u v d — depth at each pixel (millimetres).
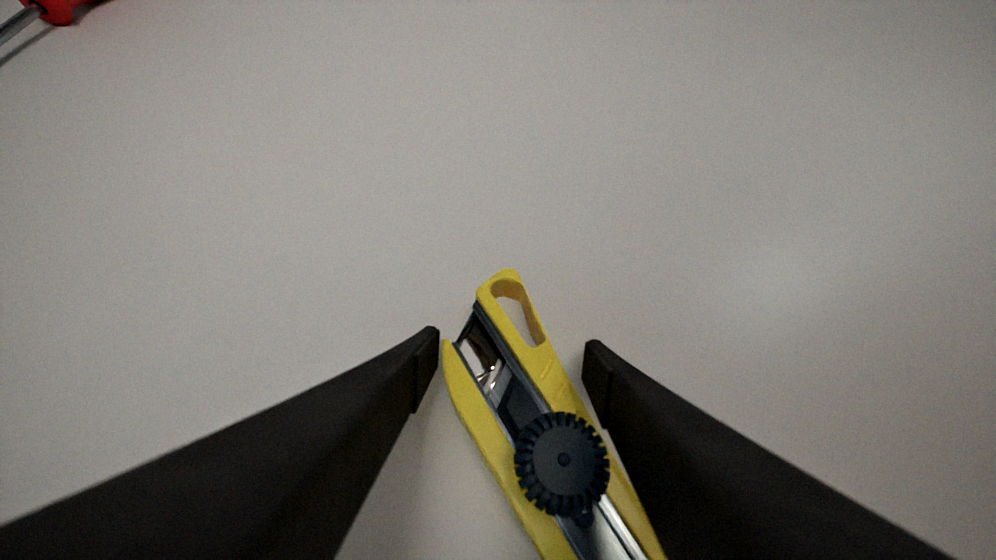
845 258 162
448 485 105
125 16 235
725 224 169
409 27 251
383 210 160
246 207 156
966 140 219
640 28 273
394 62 226
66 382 114
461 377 109
